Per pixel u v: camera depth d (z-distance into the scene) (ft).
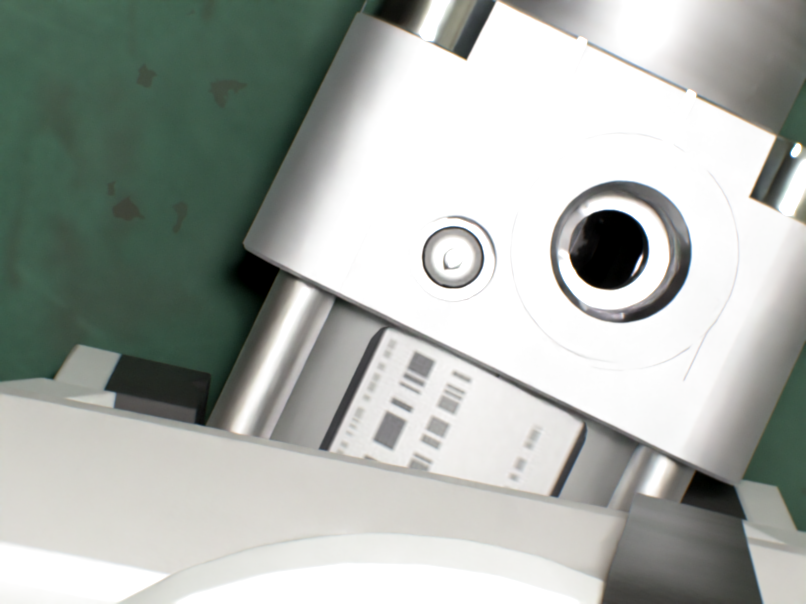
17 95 0.884
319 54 0.883
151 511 0.574
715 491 0.791
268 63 0.883
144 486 0.590
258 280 0.886
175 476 0.601
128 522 0.565
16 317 0.887
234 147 0.884
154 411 0.761
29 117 0.884
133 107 0.884
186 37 0.883
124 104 0.884
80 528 0.555
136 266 0.886
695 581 0.473
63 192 0.885
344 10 0.882
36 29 0.883
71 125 0.884
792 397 0.888
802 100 0.883
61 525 0.554
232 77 0.883
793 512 0.889
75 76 0.883
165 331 0.887
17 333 0.887
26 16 0.882
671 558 0.506
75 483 0.582
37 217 0.885
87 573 0.538
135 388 0.769
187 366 0.887
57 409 0.632
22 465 0.587
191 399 0.771
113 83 0.883
